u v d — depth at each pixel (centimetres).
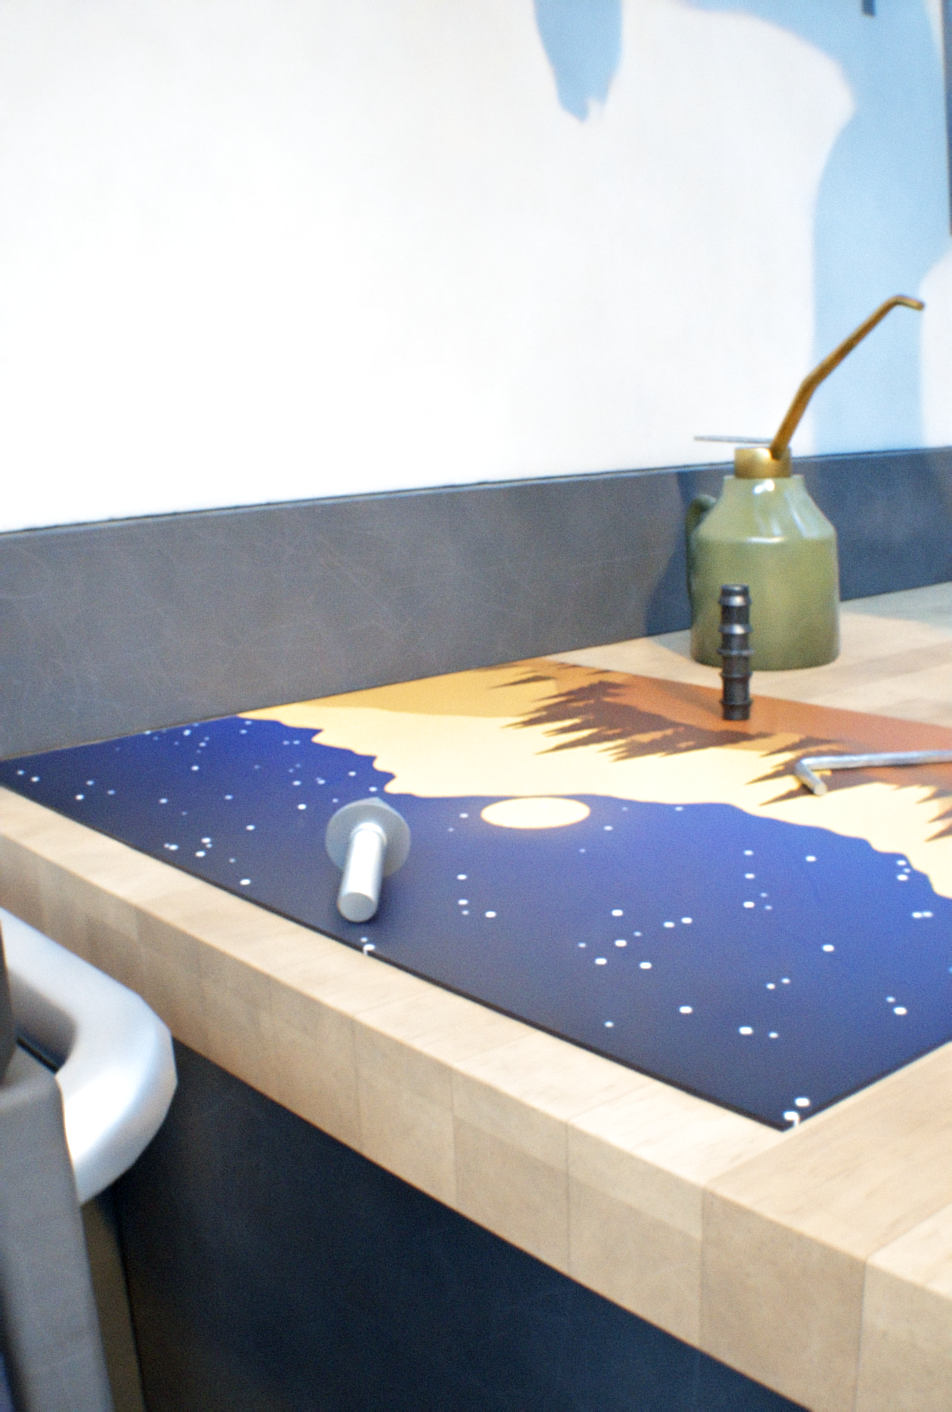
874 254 103.9
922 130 106.0
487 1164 34.9
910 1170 29.2
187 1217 63.5
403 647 81.5
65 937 52.8
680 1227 30.0
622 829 52.9
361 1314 53.1
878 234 104.0
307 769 63.1
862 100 101.3
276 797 58.9
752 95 94.2
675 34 89.2
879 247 104.2
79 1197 29.2
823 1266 27.0
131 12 67.2
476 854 50.7
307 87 73.8
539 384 86.0
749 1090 32.8
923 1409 25.5
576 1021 37.0
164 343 71.1
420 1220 48.9
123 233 68.8
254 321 74.0
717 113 92.4
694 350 93.6
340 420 78.0
